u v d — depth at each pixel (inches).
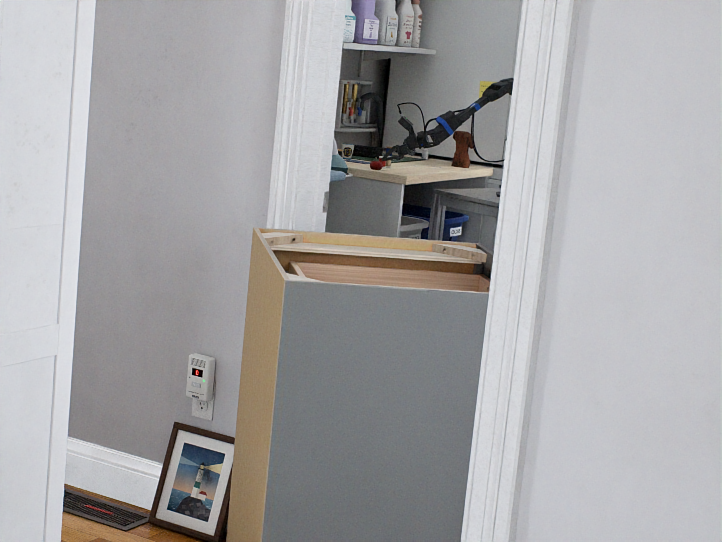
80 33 102.52
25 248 101.67
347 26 207.15
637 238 63.77
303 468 121.11
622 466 65.20
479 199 202.70
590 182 64.59
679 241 62.83
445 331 120.98
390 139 235.03
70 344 107.37
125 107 157.16
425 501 123.52
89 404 164.03
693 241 62.52
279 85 145.86
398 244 147.48
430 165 219.50
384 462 122.23
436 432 122.52
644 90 62.93
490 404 67.73
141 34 155.08
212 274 153.62
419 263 148.23
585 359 65.57
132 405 160.91
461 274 146.98
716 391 62.69
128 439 161.70
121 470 161.84
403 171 206.36
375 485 122.48
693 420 63.34
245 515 134.54
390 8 217.20
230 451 153.40
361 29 211.57
